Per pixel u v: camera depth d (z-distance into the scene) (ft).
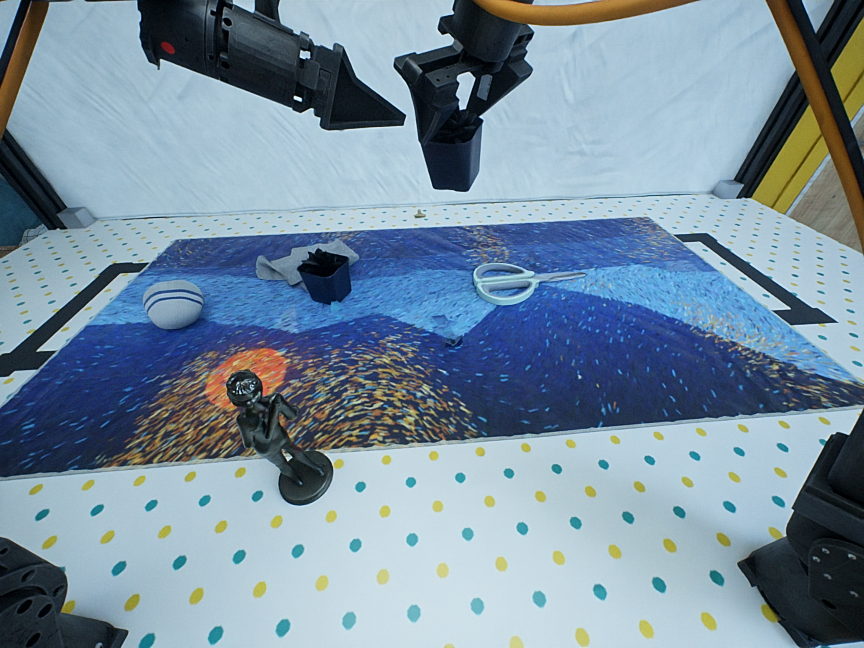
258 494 1.046
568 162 2.598
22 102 2.053
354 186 2.569
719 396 1.300
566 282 1.883
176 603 0.848
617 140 2.514
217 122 2.219
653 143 2.542
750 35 2.151
